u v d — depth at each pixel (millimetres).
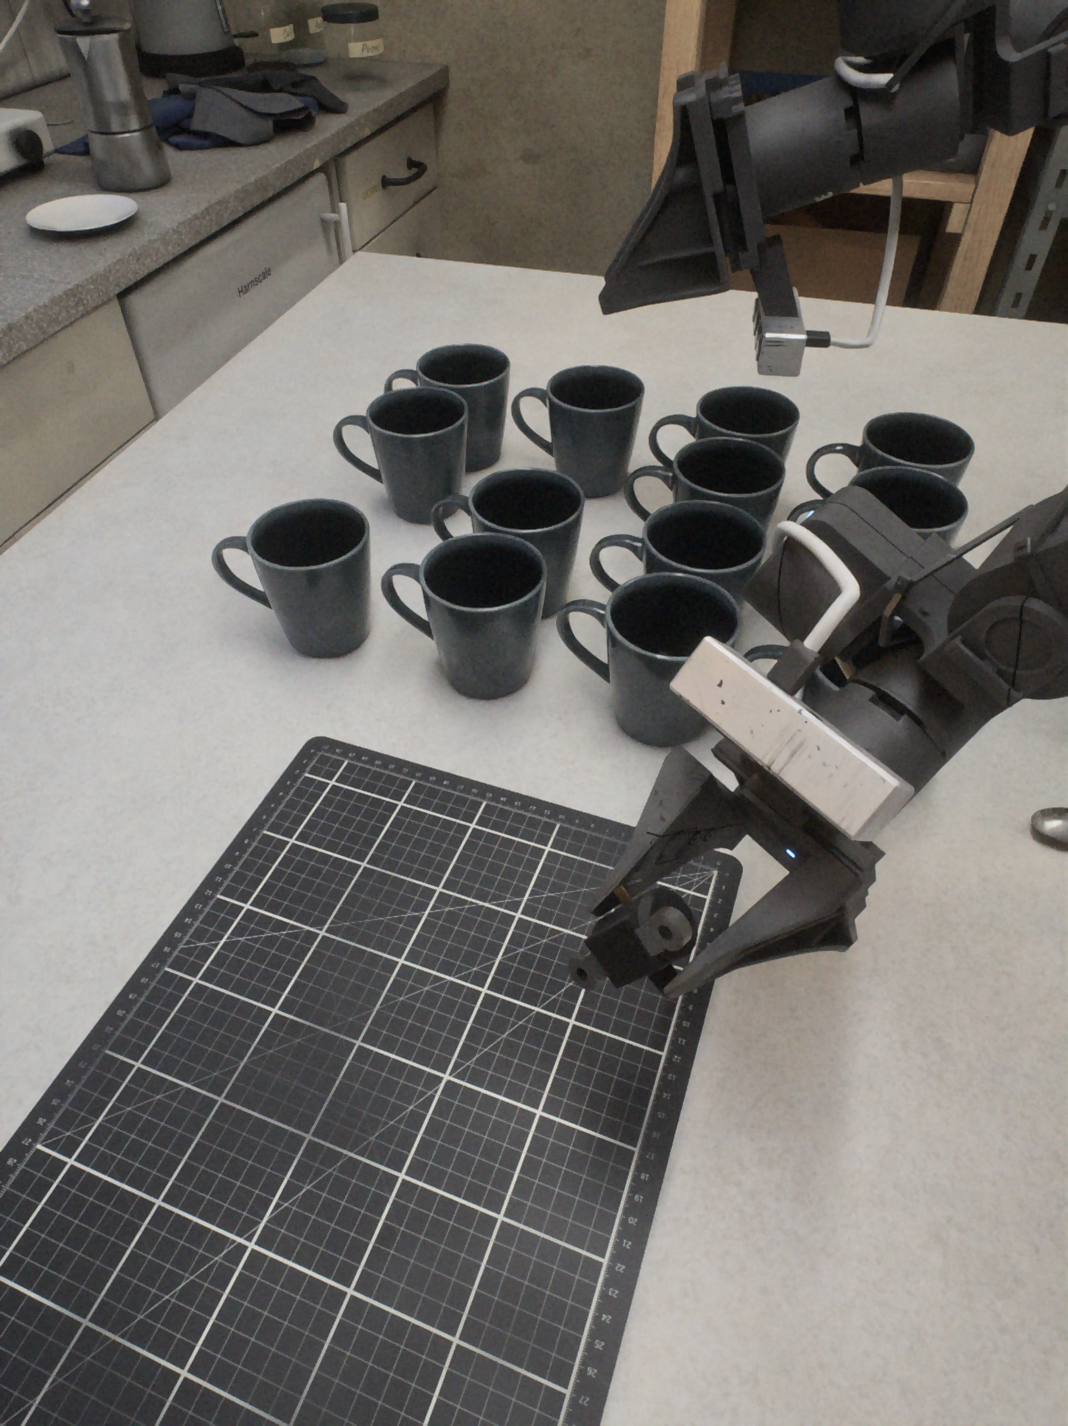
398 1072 465
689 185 502
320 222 1390
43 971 509
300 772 607
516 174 1718
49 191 1132
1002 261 1579
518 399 827
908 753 392
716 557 688
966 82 480
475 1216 418
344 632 670
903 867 553
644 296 555
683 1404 371
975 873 550
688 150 499
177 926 526
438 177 1764
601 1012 487
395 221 1617
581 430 780
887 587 380
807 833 374
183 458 895
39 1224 417
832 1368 379
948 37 453
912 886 544
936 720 393
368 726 639
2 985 503
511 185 1734
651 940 352
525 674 653
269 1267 405
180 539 799
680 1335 388
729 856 557
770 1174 432
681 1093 457
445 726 639
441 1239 412
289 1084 461
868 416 944
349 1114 451
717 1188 428
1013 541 351
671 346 1065
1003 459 883
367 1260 406
